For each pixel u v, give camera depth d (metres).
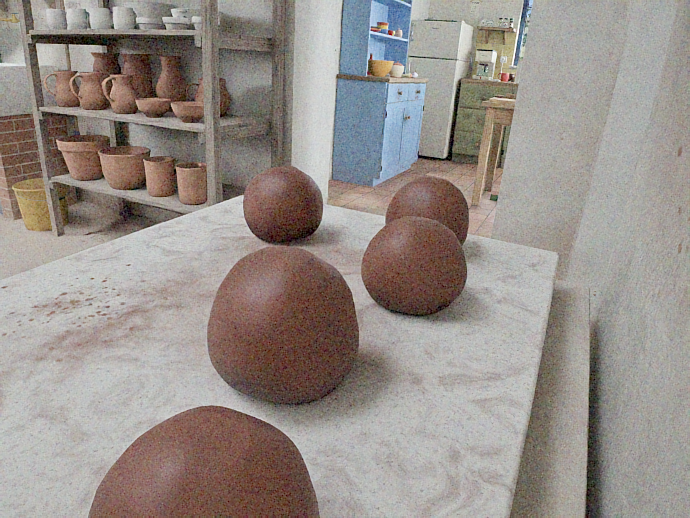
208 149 1.852
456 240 0.396
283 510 0.157
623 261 0.534
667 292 0.318
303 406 0.292
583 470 0.325
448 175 4.607
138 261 0.474
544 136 1.767
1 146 2.562
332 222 0.626
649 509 0.240
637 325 0.385
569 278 1.657
